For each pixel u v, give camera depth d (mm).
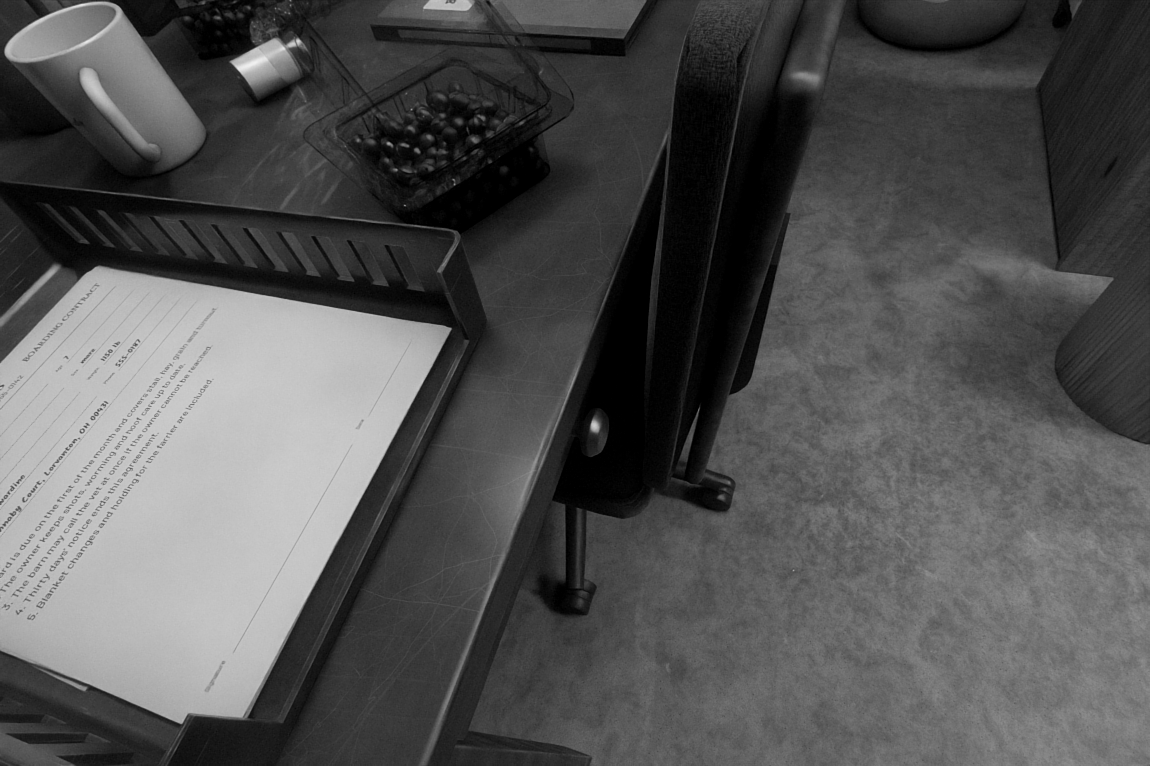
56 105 422
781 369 1182
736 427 1126
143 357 350
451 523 278
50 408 337
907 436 1072
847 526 999
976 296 1217
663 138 415
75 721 239
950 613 907
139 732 241
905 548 967
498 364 325
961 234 1311
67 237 405
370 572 270
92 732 232
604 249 363
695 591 973
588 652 944
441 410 305
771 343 1219
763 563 984
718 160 241
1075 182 1218
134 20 603
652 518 1050
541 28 491
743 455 1093
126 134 410
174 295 376
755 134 266
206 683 243
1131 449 1007
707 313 345
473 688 258
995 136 1466
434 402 302
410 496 288
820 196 1432
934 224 1337
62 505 300
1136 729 802
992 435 1052
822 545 987
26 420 334
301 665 247
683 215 269
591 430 384
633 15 483
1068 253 1187
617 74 466
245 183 450
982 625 893
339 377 322
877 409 1108
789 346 1209
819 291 1276
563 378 314
